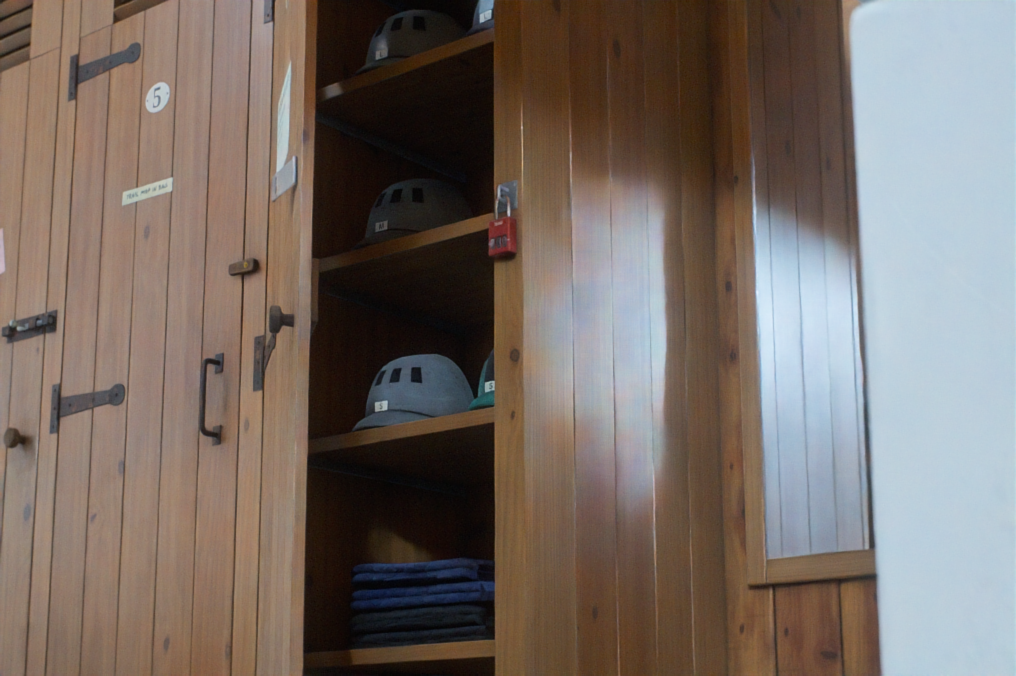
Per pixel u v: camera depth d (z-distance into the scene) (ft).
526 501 8.388
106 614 10.250
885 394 1.311
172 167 10.574
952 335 1.284
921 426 1.287
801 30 10.103
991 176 1.285
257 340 9.796
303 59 8.353
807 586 9.518
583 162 9.228
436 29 10.355
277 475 8.676
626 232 9.482
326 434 10.174
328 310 10.335
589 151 9.291
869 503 9.313
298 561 7.824
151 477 10.198
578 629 8.609
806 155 9.937
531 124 8.880
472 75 9.959
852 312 9.574
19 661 10.711
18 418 11.149
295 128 8.589
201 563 9.790
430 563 9.350
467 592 9.149
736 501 9.899
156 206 10.603
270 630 8.662
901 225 1.326
